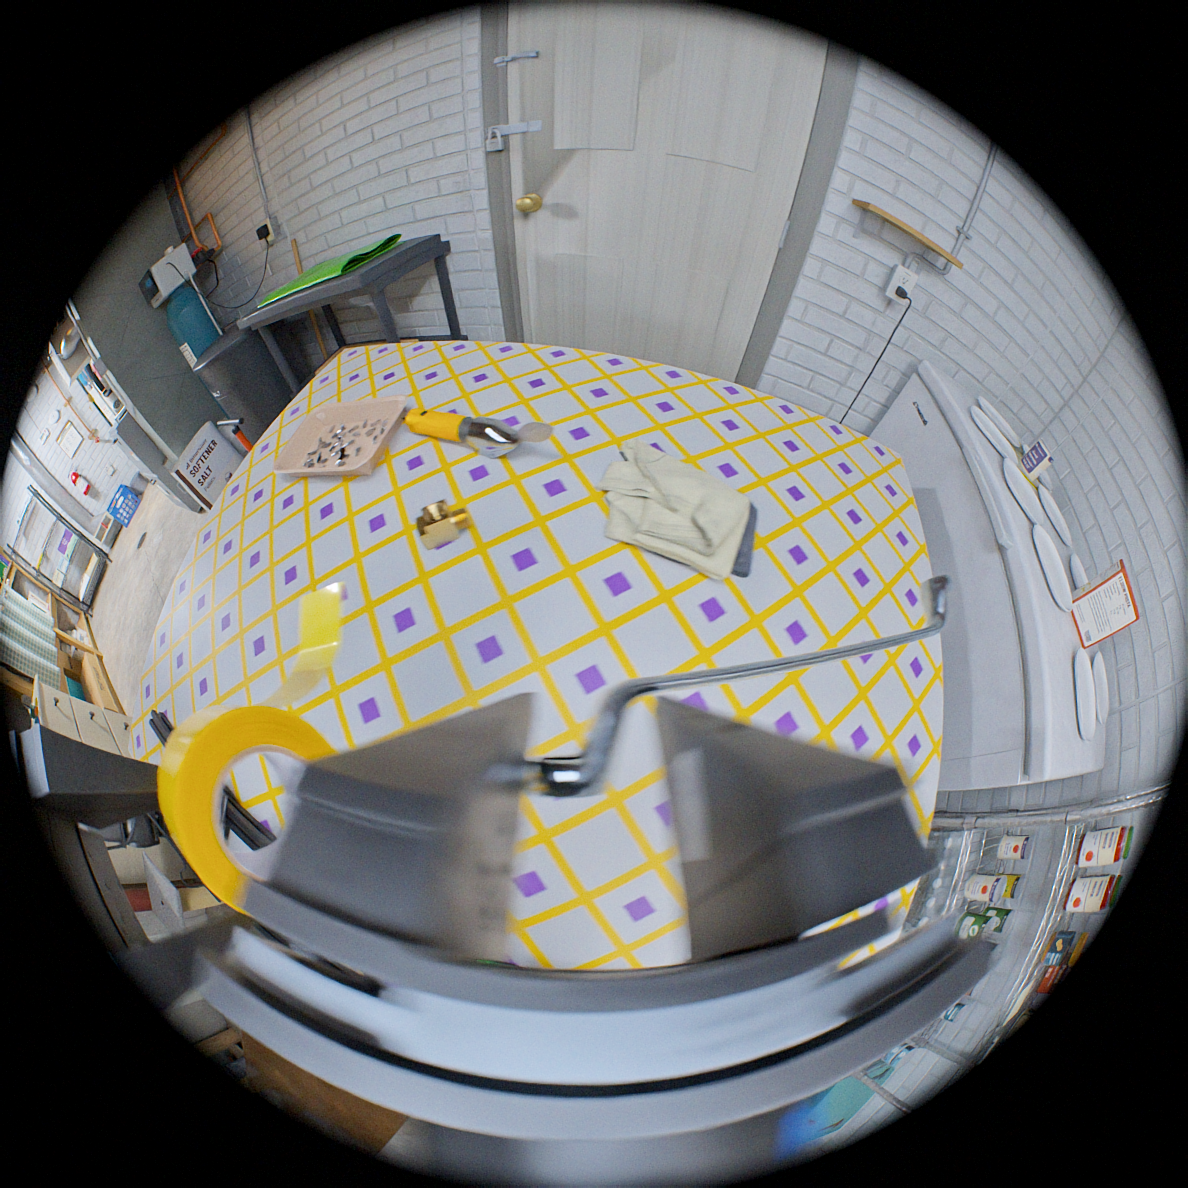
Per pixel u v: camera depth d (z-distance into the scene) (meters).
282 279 0.755
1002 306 0.315
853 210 0.378
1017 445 0.480
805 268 0.608
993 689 0.373
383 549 0.425
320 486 0.469
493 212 0.639
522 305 0.963
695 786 0.073
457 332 1.042
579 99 0.271
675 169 0.455
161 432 0.735
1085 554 0.368
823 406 1.000
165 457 0.929
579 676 0.373
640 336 0.999
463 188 0.551
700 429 0.529
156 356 0.500
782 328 0.813
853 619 0.409
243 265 0.600
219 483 1.132
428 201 0.583
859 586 0.429
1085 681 0.229
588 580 0.416
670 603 0.409
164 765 0.056
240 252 0.527
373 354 0.636
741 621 0.403
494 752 0.061
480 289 0.918
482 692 0.362
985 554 0.448
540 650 0.382
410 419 0.475
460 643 0.381
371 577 0.408
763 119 0.232
